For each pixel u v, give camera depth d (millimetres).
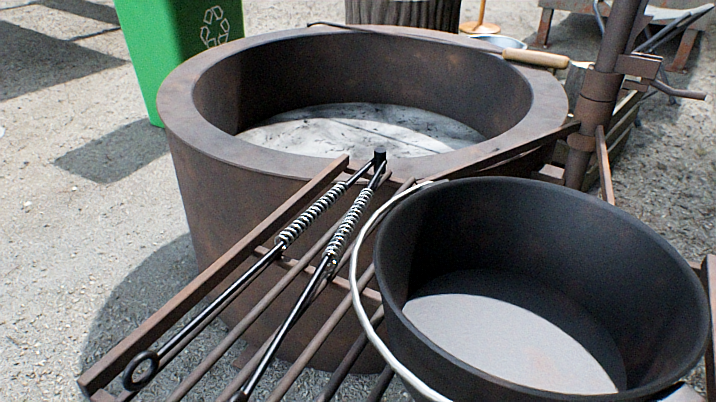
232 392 344
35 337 994
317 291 426
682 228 1307
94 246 1232
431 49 1263
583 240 394
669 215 1361
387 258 353
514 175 768
